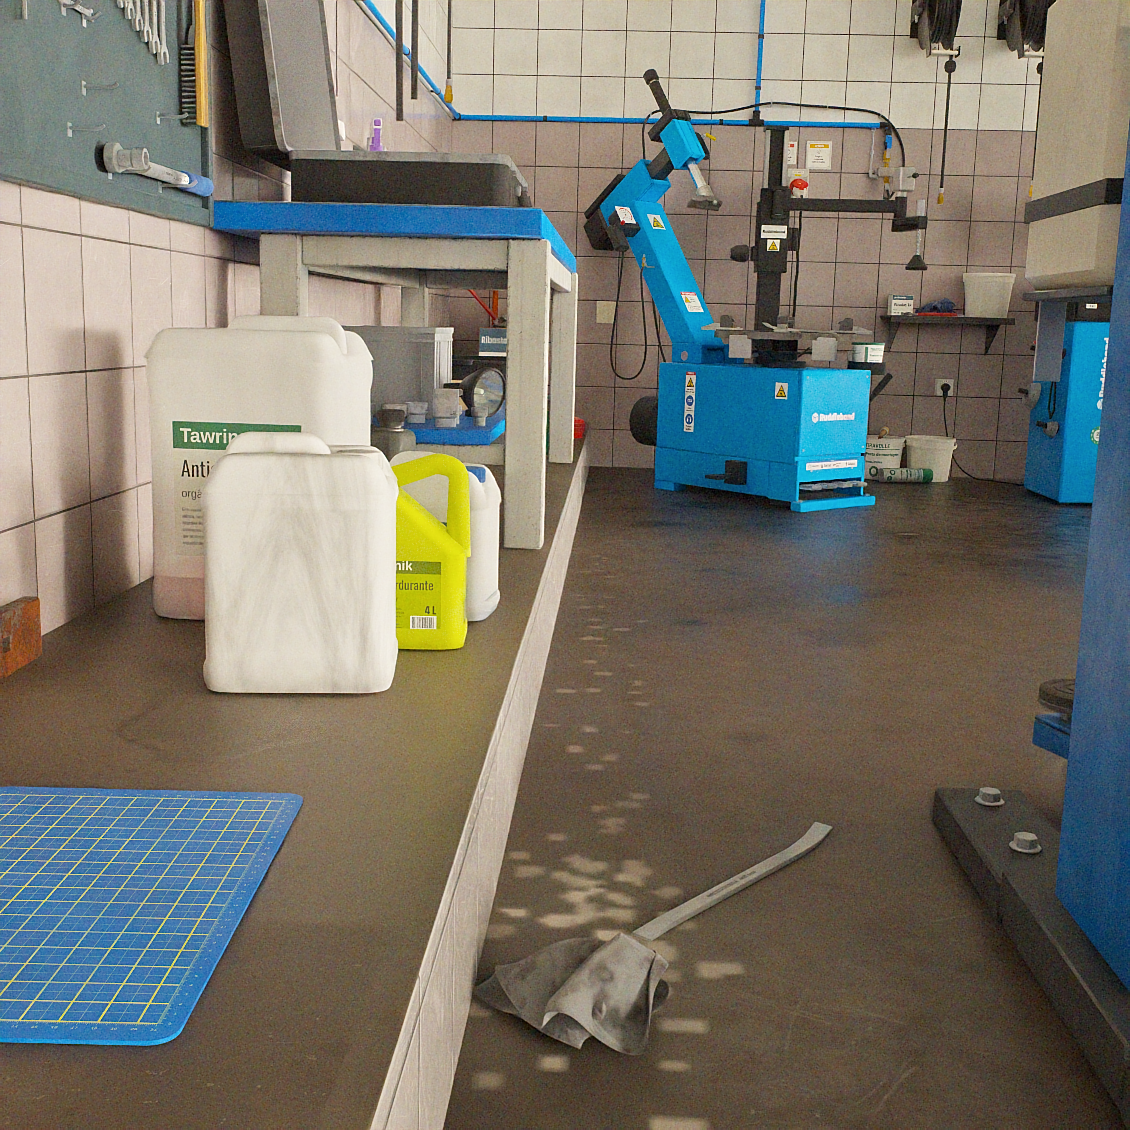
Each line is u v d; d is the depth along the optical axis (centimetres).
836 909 156.0
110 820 120.2
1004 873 150.8
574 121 607.5
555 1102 115.9
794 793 194.7
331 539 159.7
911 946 147.1
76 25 190.4
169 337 194.2
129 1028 85.4
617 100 608.1
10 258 175.8
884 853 173.2
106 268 208.6
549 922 150.7
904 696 248.2
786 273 617.9
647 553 396.7
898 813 187.7
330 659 162.3
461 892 120.4
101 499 209.7
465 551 186.5
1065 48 148.6
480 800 135.8
